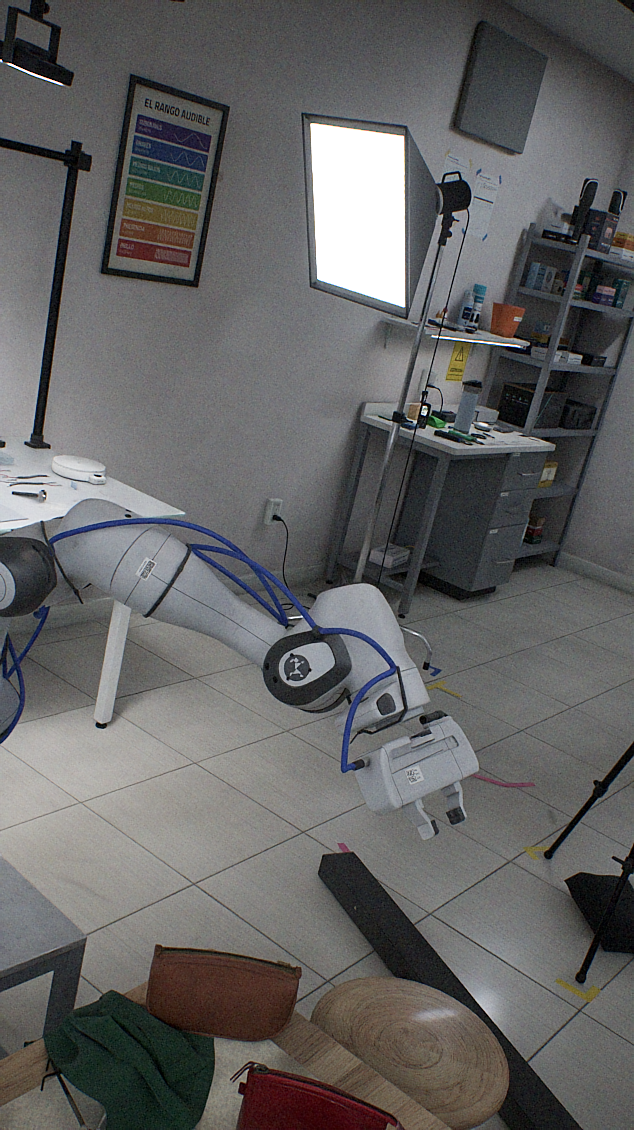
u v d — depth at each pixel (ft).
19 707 5.454
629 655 17.900
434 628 16.954
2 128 10.629
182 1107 4.362
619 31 15.959
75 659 12.939
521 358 18.958
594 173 19.820
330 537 17.702
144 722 11.844
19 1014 7.482
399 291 12.760
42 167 11.130
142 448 13.688
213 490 15.028
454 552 18.485
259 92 12.974
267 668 4.372
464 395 17.142
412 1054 5.544
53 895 8.753
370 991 5.923
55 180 11.304
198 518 15.008
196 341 13.713
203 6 11.887
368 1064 5.407
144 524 4.547
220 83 12.474
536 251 19.289
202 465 14.663
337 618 4.358
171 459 14.161
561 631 18.284
